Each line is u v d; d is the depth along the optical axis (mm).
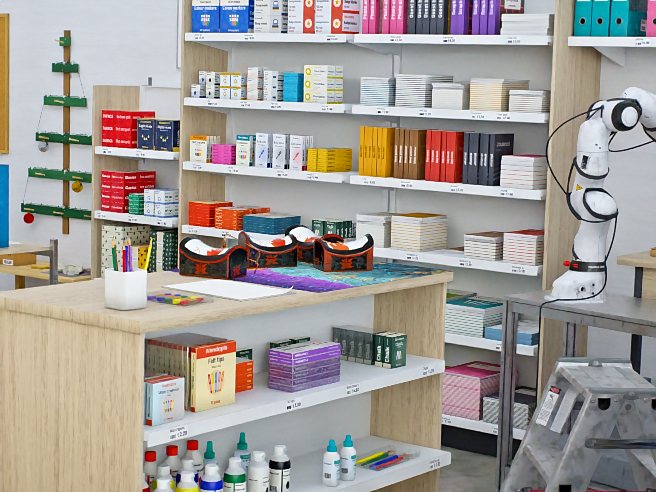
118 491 3539
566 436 5341
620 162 5946
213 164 6808
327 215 6844
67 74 7915
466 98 5986
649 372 5938
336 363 4103
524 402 5904
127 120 7164
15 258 7846
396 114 6145
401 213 6444
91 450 3588
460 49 6324
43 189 8125
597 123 5136
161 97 7449
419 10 6064
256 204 7110
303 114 6887
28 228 8228
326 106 6371
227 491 3759
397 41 6114
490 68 6238
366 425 4653
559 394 4068
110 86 7359
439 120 6418
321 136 6861
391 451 4474
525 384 6250
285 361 3962
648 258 5332
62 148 8004
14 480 3778
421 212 6515
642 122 5253
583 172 5152
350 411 4578
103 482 3570
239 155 6731
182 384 3612
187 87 6932
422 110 6063
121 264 7273
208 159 6873
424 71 6447
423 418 4538
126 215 7189
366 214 6355
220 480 3697
